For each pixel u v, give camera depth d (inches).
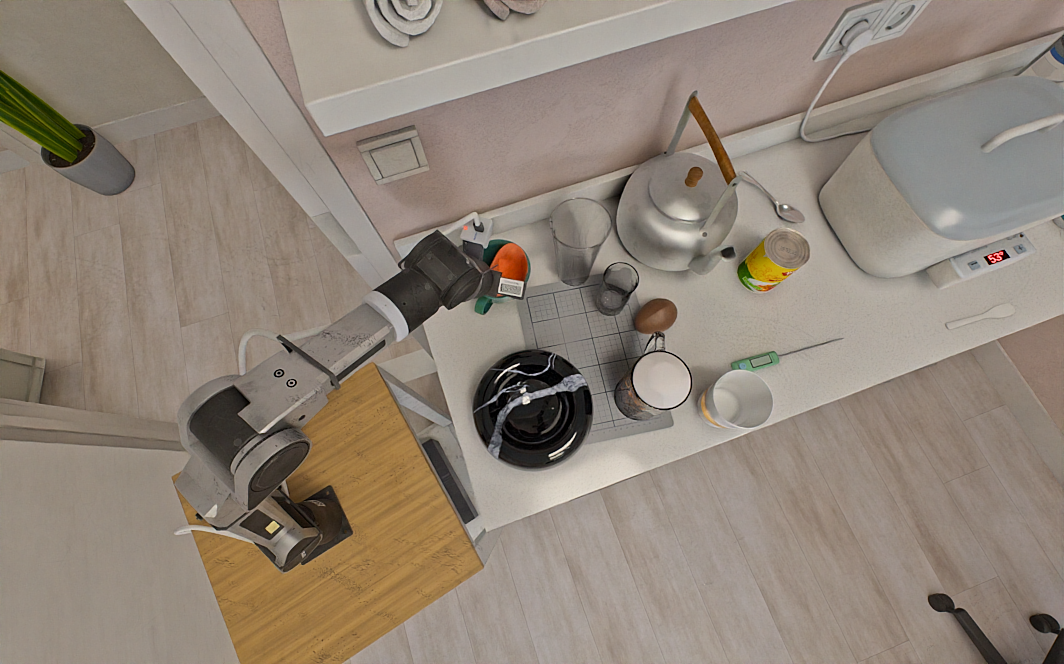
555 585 57.60
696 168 26.95
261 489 14.82
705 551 58.52
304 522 23.43
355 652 25.97
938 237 25.92
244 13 15.80
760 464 61.58
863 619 56.05
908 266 29.38
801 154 35.01
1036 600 56.40
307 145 21.22
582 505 60.35
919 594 56.76
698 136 32.48
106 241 72.98
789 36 26.17
